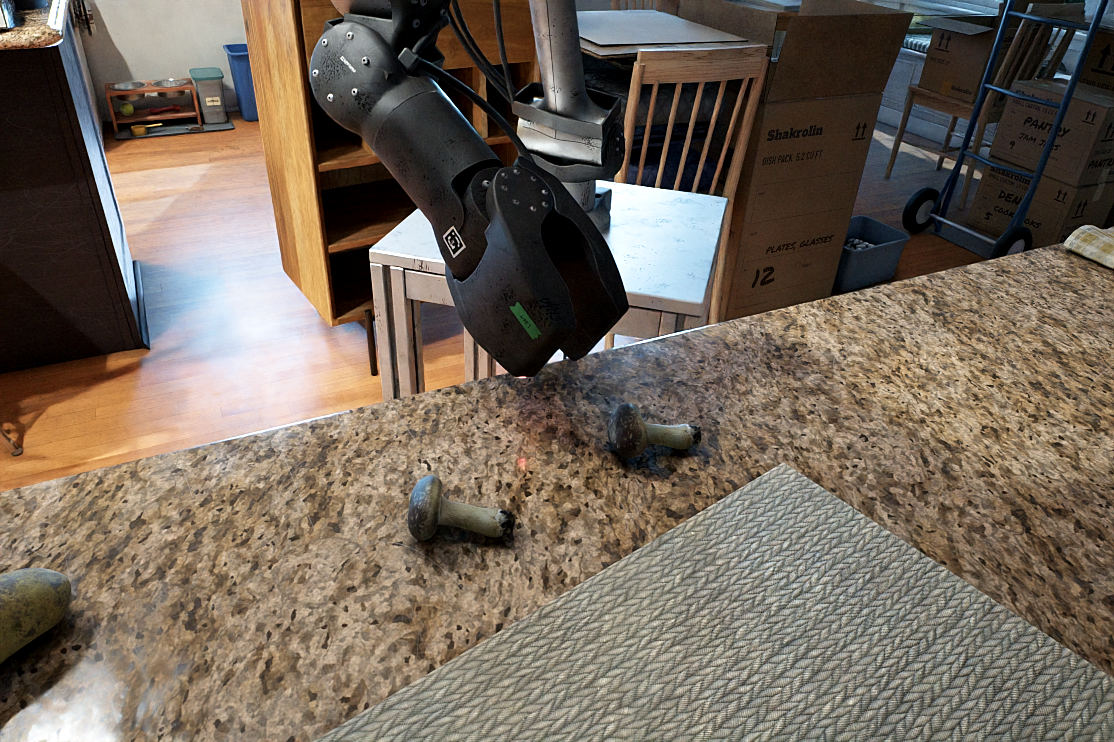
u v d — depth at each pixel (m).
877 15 2.094
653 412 0.538
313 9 1.659
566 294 0.476
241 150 3.783
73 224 2.006
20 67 1.784
